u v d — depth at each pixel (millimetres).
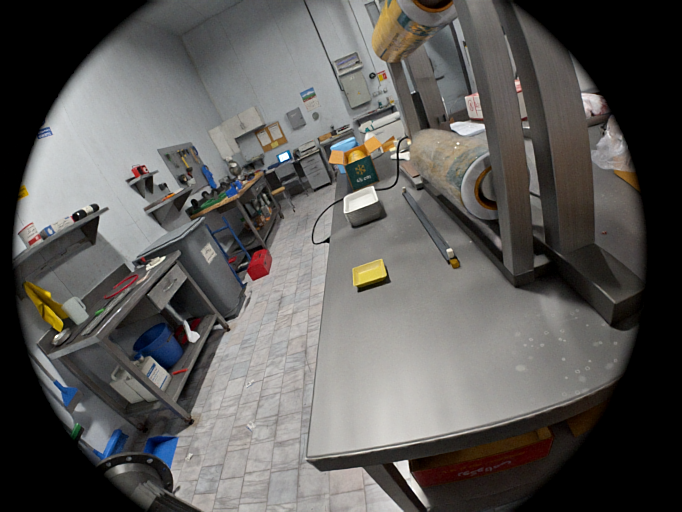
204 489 1213
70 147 1949
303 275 2771
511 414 319
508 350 395
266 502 1072
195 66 5158
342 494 1004
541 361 357
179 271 2078
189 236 2246
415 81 880
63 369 1401
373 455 361
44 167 1660
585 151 354
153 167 2985
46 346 1331
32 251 1257
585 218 405
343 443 380
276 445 1310
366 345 526
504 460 658
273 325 2233
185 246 2177
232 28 4872
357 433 385
